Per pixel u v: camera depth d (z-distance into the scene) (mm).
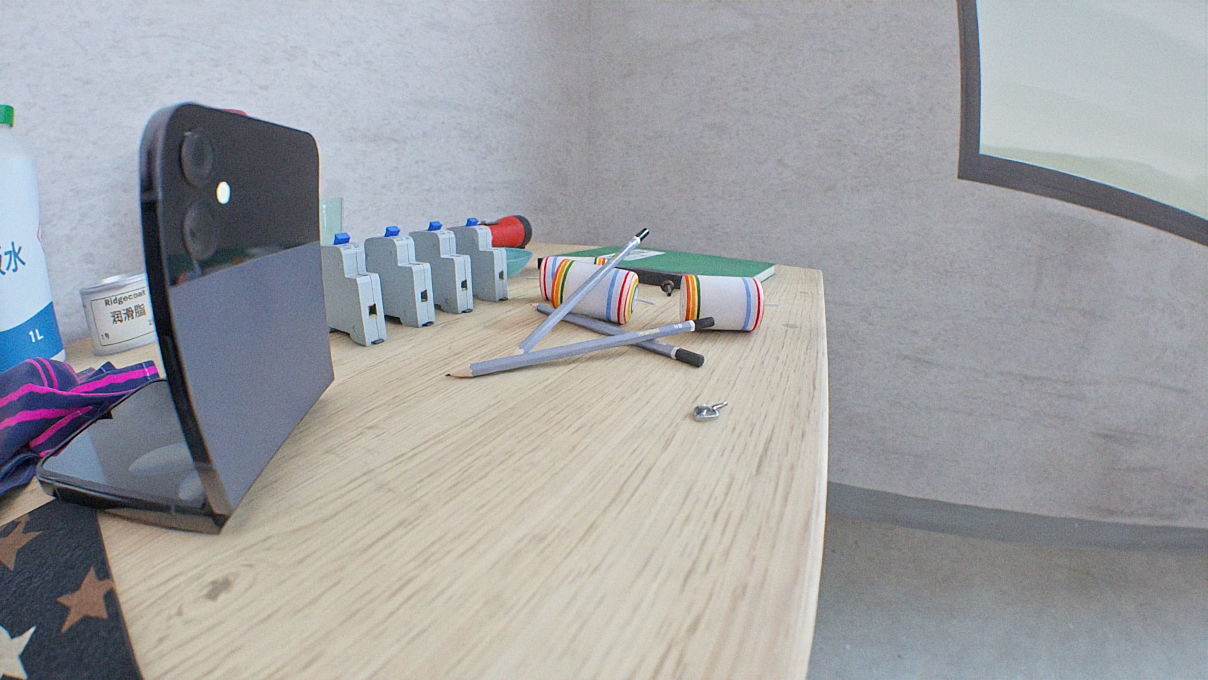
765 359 257
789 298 426
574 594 95
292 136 123
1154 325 575
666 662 77
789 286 489
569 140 1086
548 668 74
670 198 1113
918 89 760
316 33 429
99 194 230
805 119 905
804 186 955
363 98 538
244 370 104
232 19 312
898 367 963
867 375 1005
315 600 79
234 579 76
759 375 233
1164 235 514
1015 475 858
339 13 448
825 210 949
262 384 115
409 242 295
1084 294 679
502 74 804
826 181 928
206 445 81
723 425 180
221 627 61
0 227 91
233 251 96
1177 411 554
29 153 108
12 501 50
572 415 186
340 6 444
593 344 246
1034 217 708
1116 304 633
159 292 67
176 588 65
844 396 1047
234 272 98
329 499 117
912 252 879
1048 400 779
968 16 685
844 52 810
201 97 316
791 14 832
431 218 728
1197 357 499
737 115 973
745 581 99
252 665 56
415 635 77
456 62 686
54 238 188
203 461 82
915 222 857
